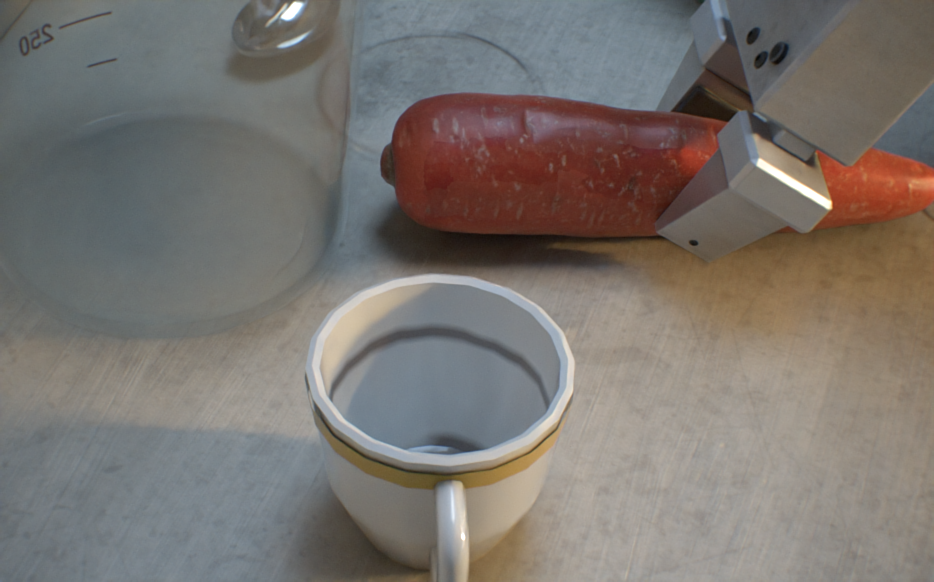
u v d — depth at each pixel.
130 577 0.460
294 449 0.492
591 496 0.484
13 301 0.528
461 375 0.479
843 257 0.554
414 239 0.553
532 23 0.634
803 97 0.498
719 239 0.528
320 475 0.486
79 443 0.491
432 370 0.479
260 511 0.476
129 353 0.515
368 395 0.474
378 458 0.424
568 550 0.471
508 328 0.464
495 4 0.641
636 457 0.494
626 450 0.496
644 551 0.471
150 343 0.518
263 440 0.494
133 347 0.517
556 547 0.471
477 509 0.436
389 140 0.586
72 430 0.494
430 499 0.431
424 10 0.637
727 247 0.531
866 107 0.500
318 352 0.444
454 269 0.544
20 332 0.519
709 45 0.549
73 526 0.471
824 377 0.518
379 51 0.620
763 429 0.503
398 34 0.627
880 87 0.497
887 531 0.479
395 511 0.437
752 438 0.500
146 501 0.477
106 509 0.475
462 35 0.628
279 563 0.465
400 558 0.461
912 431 0.504
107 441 0.492
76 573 0.460
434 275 0.464
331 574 0.463
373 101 0.600
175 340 0.519
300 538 0.471
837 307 0.538
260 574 0.462
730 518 0.480
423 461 0.421
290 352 0.518
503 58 0.619
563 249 0.552
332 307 0.531
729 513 0.481
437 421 0.484
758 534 0.477
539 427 0.429
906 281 0.547
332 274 0.541
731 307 0.537
